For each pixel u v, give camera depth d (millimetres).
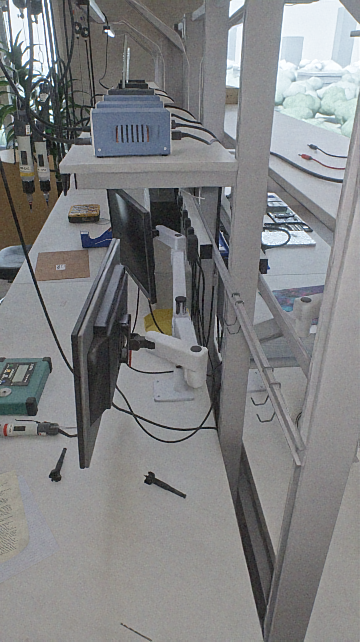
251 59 896
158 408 1540
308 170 934
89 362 920
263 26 871
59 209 3585
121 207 1741
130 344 1147
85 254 2748
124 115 970
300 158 1087
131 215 1631
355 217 465
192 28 1843
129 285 2380
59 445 1392
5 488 1251
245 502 1506
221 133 1505
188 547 1101
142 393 1610
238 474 1484
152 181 999
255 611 974
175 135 1056
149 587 1018
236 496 1537
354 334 537
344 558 1078
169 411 1527
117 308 1072
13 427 1409
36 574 1043
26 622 954
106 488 1253
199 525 1153
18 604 986
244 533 1473
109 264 1141
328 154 1119
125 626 946
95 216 3270
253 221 1062
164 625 949
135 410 1531
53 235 3055
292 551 741
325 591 1011
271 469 1312
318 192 808
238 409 1345
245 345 1234
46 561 1070
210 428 1435
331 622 955
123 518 1171
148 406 1549
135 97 1357
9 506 1200
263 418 1498
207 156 1025
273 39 883
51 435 1429
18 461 1336
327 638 929
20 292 2306
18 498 1222
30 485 1261
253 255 1104
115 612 972
